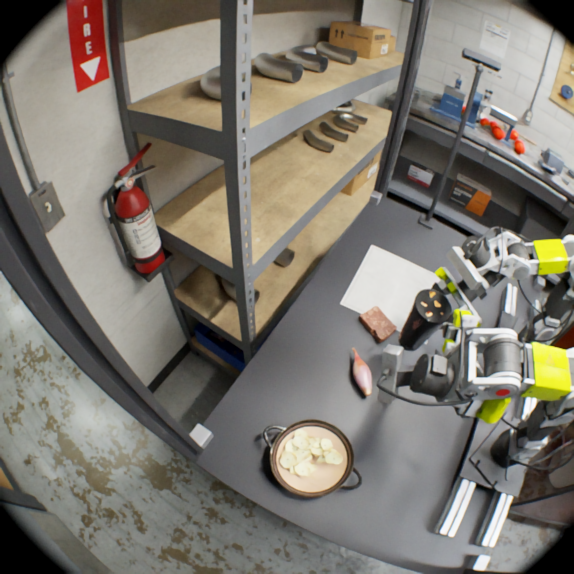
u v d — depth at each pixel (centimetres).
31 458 117.1
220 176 117.0
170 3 60.2
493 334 37.8
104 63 57.3
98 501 113.6
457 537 52.3
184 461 135.7
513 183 238.4
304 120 75.7
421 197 245.7
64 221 72.7
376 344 85.0
